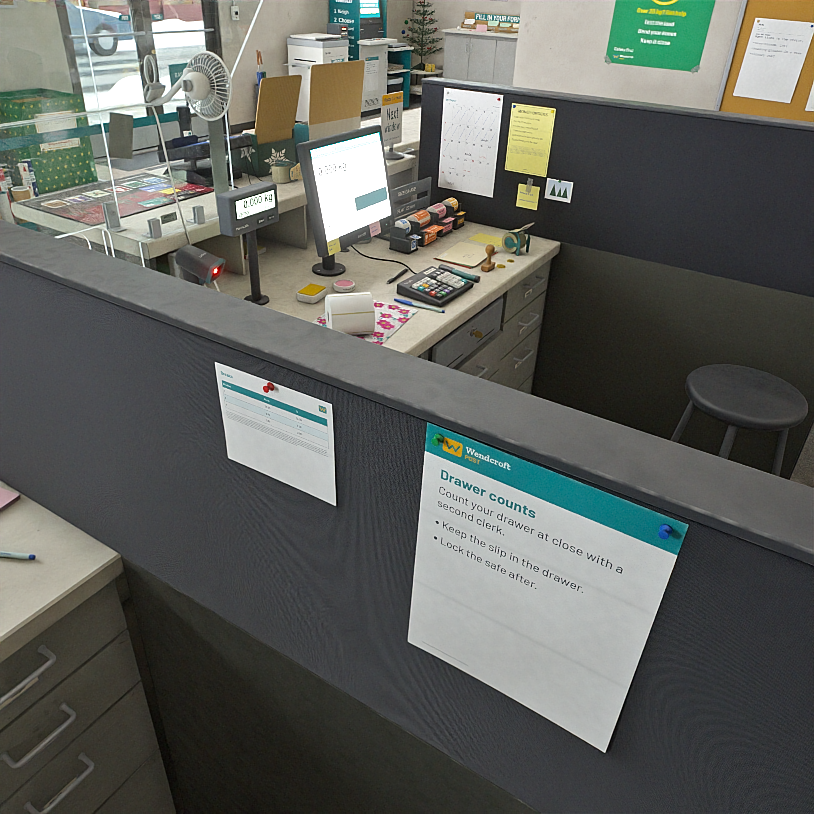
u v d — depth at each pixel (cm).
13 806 104.5
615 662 58.2
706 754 57.3
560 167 223.6
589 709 62.2
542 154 224.8
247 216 168.3
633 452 52.9
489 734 72.7
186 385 74.9
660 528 49.8
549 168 225.7
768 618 48.6
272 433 70.2
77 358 85.1
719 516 47.0
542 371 260.8
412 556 66.8
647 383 239.9
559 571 57.2
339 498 69.0
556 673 62.6
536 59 318.5
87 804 119.1
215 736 114.9
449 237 234.8
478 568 62.2
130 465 89.7
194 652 104.6
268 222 175.4
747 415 187.0
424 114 241.2
